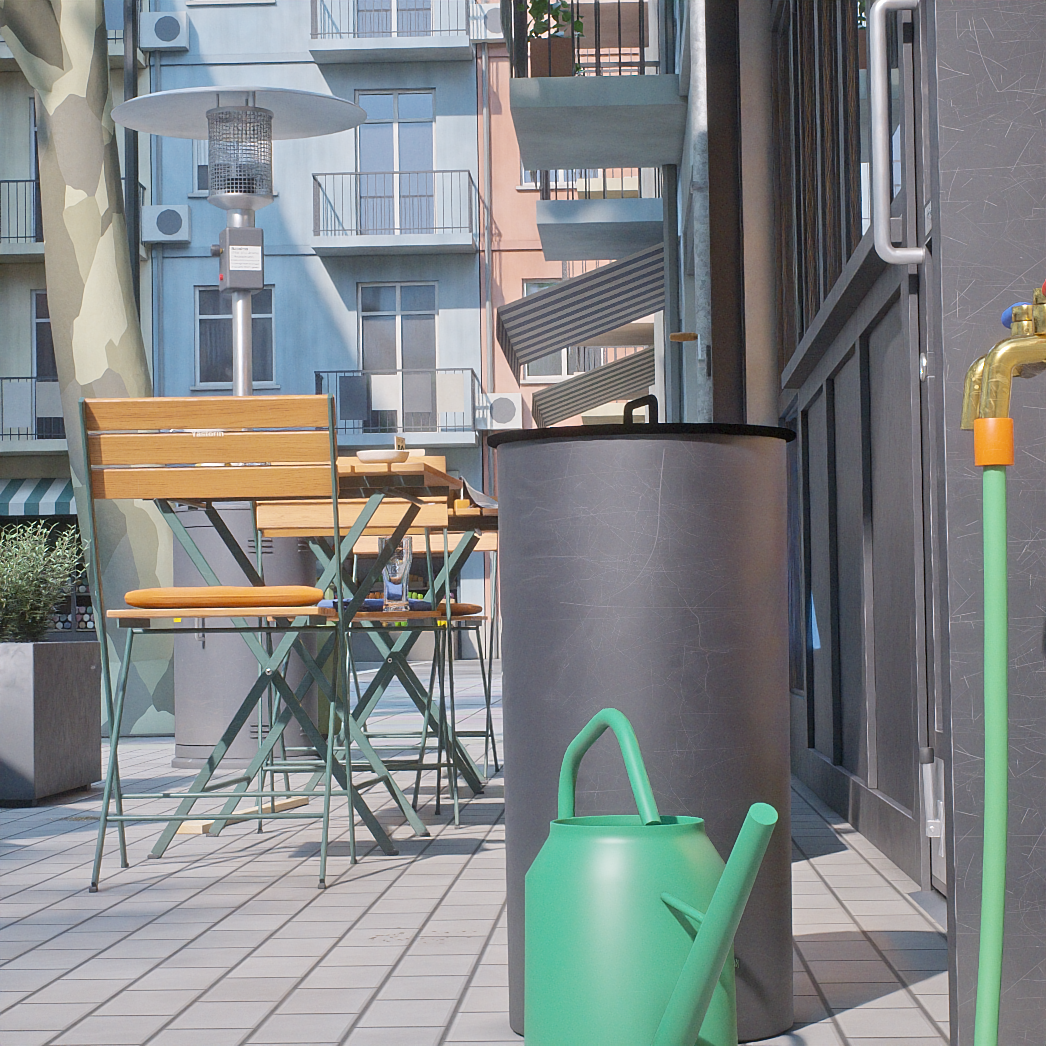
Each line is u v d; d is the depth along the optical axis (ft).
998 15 6.887
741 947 8.401
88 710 22.751
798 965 10.324
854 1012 9.045
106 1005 9.508
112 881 14.342
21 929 12.042
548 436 8.470
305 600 14.298
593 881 7.038
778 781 8.576
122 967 10.596
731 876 6.485
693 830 7.185
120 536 36.447
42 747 20.952
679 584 8.363
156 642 36.308
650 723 8.337
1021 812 6.800
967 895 6.797
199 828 17.667
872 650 16.194
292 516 18.780
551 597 8.469
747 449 8.495
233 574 26.301
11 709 20.705
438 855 15.683
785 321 24.971
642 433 8.372
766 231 25.217
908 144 13.162
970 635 6.824
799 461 22.088
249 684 26.263
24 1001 9.647
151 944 11.373
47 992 9.883
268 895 13.434
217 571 26.330
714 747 8.377
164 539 36.666
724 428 8.401
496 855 15.619
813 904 12.582
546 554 8.486
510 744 8.665
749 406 25.155
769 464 8.589
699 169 28.999
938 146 6.881
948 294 6.863
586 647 8.393
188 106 27.523
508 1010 9.223
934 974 9.995
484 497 22.052
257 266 27.012
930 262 12.848
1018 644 6.818
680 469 8.377
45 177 36.751
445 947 11.097
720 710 8.392
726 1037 7.135
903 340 13.660
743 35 25.304
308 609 14.158
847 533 18.072
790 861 8.694
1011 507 6.833
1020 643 6.818
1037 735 6.807
